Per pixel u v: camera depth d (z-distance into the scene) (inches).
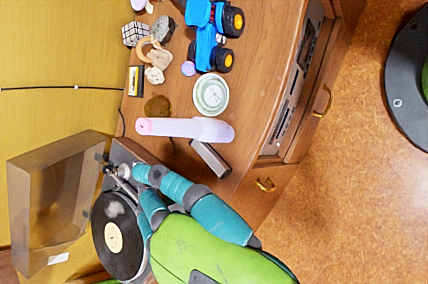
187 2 9.56
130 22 17.48
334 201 15.83
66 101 25.25
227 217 3.81
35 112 25.29
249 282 2.98
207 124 12.20
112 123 29.01
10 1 15.97
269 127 10.51
